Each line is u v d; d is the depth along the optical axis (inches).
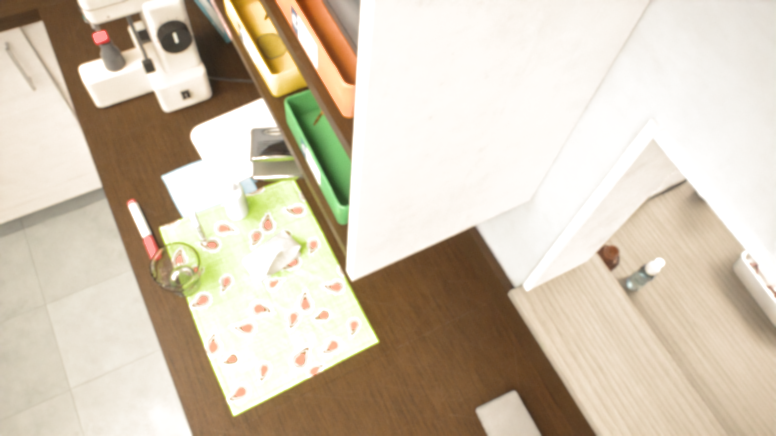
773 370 44.36
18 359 75.66
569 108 27.47
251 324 43.66
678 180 50.79
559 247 35.06
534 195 35.82
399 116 20.98
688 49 22.00
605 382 38.75
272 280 45.28
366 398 41.89
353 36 23.97
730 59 20.62
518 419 40.83
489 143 26.50
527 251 39.35
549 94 25.23
